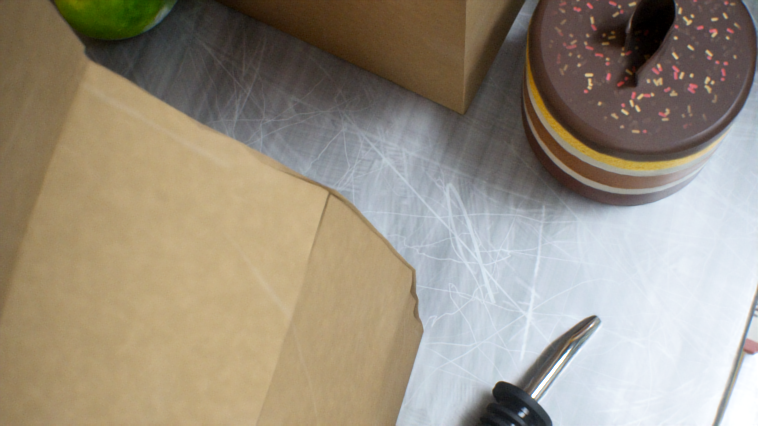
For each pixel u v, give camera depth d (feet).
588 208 1.636
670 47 1.423
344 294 1.028
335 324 1.021
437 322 1.611
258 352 0.909
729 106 1.402
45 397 0.779
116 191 0.812
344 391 1.077
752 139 1.645
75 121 0.785
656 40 1.426
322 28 1.630
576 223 1.632
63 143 0.780
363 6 1.498
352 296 1.050
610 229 1.627
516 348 1.597
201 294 0.867
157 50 1.727
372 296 1.108
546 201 1.642
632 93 1.412
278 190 0.913
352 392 1.104
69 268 0.789
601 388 1.578
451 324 1.610
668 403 1.567
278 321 0.921
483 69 1.644
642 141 1.398
